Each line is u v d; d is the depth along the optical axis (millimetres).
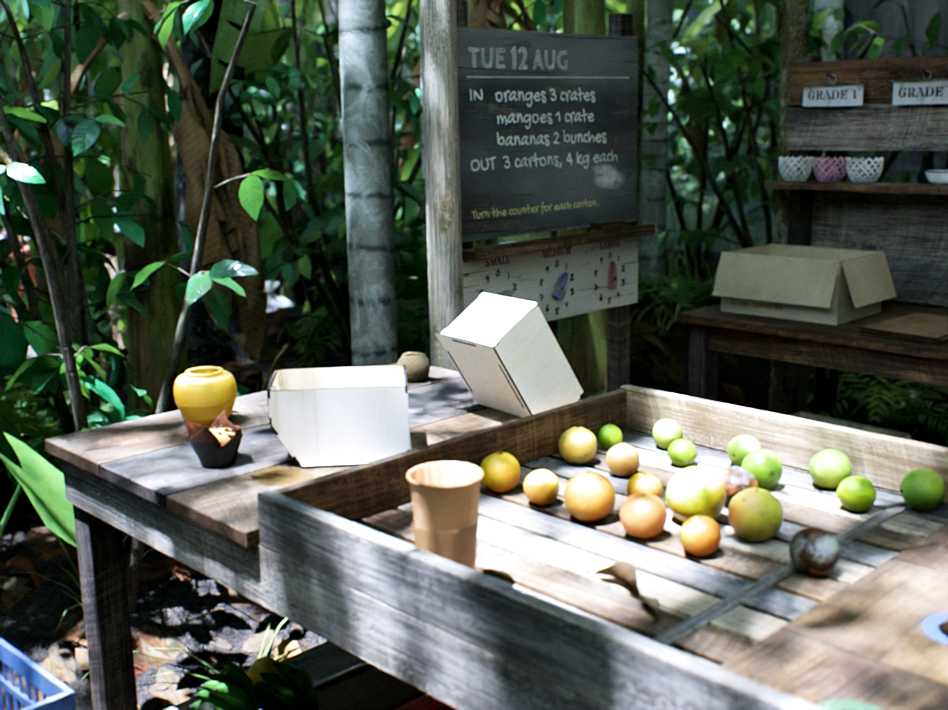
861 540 1466
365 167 2914
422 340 4675
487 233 2643
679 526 1523
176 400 1946
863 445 1663
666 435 1850
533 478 1600
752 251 3232
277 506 1430
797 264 2953
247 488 1638
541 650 1110
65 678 2482
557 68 2737
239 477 1689
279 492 1471
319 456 1731
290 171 5711
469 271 2609
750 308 3086
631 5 5836
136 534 1749
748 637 1203
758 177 4871
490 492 1677
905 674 1111
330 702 2062
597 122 2870
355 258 2978
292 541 1417
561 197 2811
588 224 2900
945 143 3039
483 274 2643
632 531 1465
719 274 3111
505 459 1656
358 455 1736
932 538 1460
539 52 2684
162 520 1675
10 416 2650
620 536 1498
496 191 2645
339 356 4566
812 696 1072
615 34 2921
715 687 958
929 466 1593
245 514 1529
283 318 5260
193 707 1792
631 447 1728
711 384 3155
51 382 2572
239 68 4454
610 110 2900
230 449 1727
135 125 3404
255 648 2714
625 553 1433
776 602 1281
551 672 1105
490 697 1180
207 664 2590
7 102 2730
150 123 2777
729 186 5340
